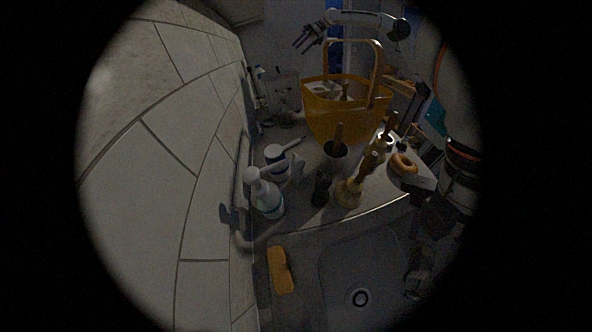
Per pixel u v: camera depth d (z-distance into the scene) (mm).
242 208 256
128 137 59
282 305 149
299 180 286
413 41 281
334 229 232
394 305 172
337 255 359
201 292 79
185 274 75
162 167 91
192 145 143
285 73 460
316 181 216
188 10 118
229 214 197
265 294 169
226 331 70
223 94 274
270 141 476
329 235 226
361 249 347
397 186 250
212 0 181
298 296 157
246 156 374
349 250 358
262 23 531
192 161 138
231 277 136
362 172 190
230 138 278
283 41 632
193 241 103
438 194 61
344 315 209
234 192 239
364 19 317
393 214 210
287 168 309
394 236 332
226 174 224
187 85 140
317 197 243
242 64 549
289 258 212
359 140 359
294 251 220
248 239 237
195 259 95
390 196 241
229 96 315
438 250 148
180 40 115
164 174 92
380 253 313
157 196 79
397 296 188
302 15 505
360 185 229
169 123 106
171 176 100
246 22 489
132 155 62
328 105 266
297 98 533
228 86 316
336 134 247
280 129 517
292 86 487
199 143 159
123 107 53
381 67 171
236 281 141
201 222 126
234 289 128
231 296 115
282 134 491
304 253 213
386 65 1128
